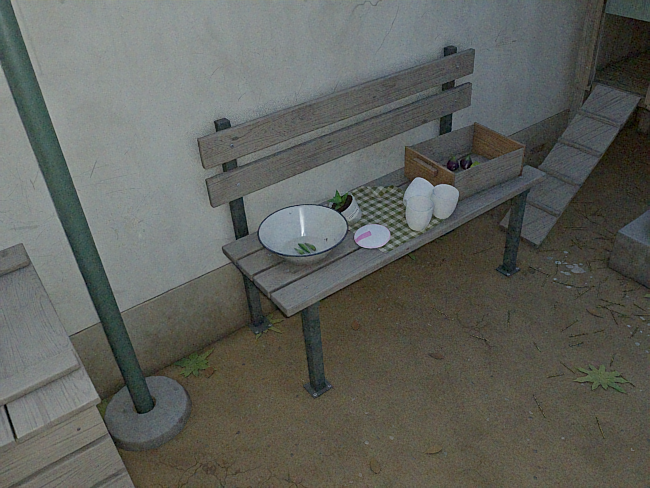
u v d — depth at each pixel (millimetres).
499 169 2094
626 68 2810
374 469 1709
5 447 954
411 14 2048
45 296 1267
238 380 2029
